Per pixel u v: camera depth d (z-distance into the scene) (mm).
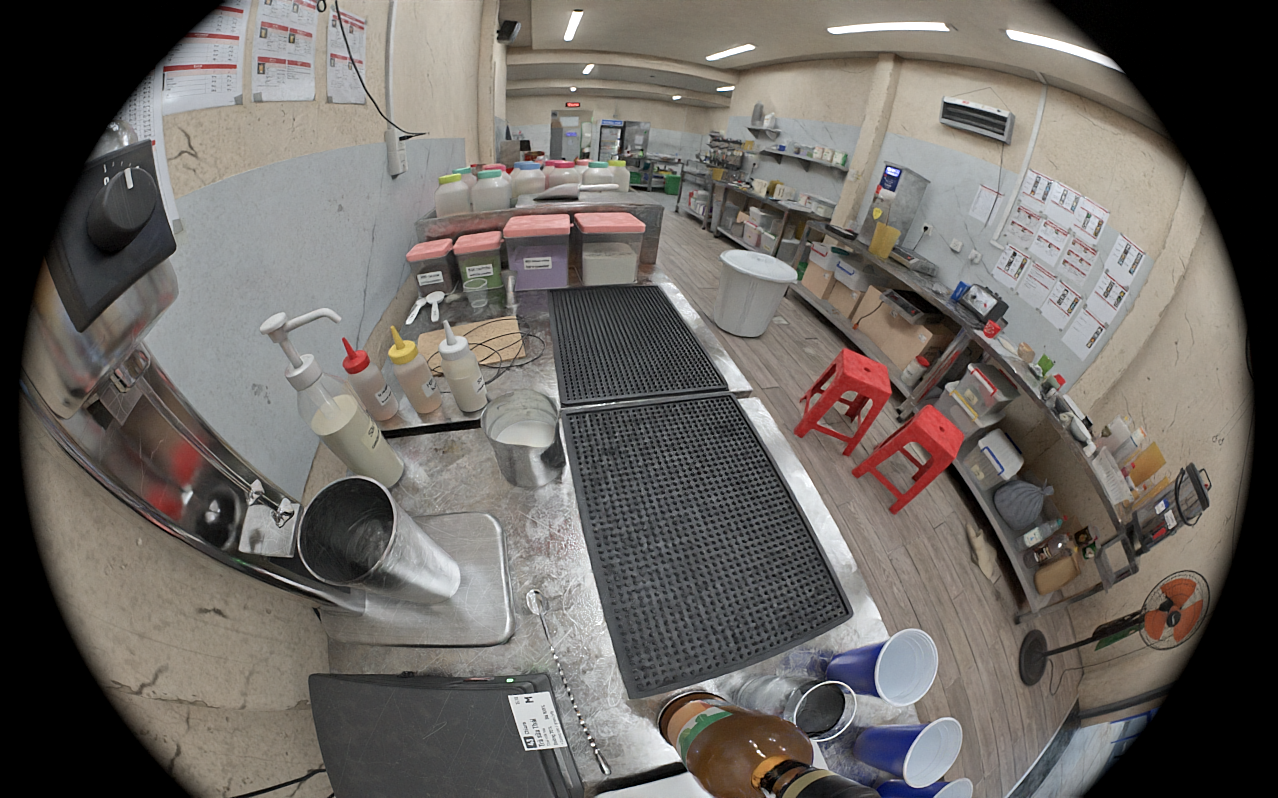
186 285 143
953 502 1361
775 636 320
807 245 2915
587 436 513
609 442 505
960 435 1110
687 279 2785
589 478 459
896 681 219
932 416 1175
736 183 3459
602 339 694
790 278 1797
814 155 2350
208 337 200
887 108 1424
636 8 1161
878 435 1672
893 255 1825
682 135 7756
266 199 243
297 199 322
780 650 304
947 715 562
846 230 2078
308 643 211
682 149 8176
